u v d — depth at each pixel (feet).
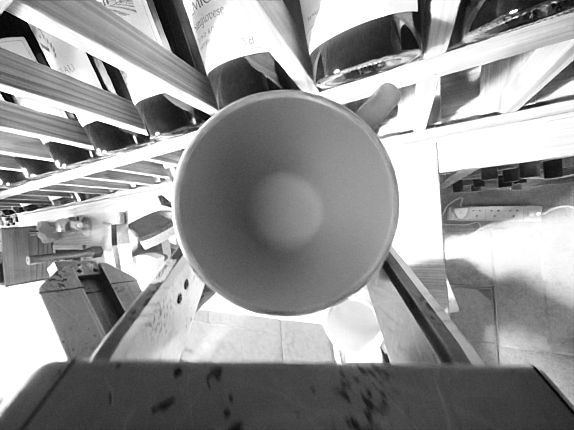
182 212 0.268
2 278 2.688
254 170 0.481
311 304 0.279
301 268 0.432
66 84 0.735
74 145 1.057
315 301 0.285
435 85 0.777
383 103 0.300
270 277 0.388
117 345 0.185
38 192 2.174
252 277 0.360
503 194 3.316
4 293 11.140
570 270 3.060
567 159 1.938
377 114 0.300
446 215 3.609
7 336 11.155
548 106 0.997
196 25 0.645
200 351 5.898
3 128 0.853
